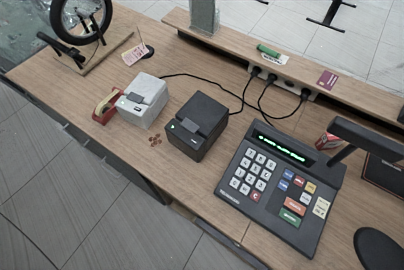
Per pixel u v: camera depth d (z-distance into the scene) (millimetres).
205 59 1154
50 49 1195
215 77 1089
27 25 2691
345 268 691
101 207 1601
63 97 1026
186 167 850
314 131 931
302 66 933
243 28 2659
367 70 2297
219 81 1075
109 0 1127
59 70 1114
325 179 734
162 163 858
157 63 1139
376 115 813
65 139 1887
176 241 1487
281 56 963
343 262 697
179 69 1117
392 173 838
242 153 812
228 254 1449
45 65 1133
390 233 742
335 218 756
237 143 902
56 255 1465
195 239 1494
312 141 907
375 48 2470
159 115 973
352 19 2743
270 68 933
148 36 1250
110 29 1248
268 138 754
